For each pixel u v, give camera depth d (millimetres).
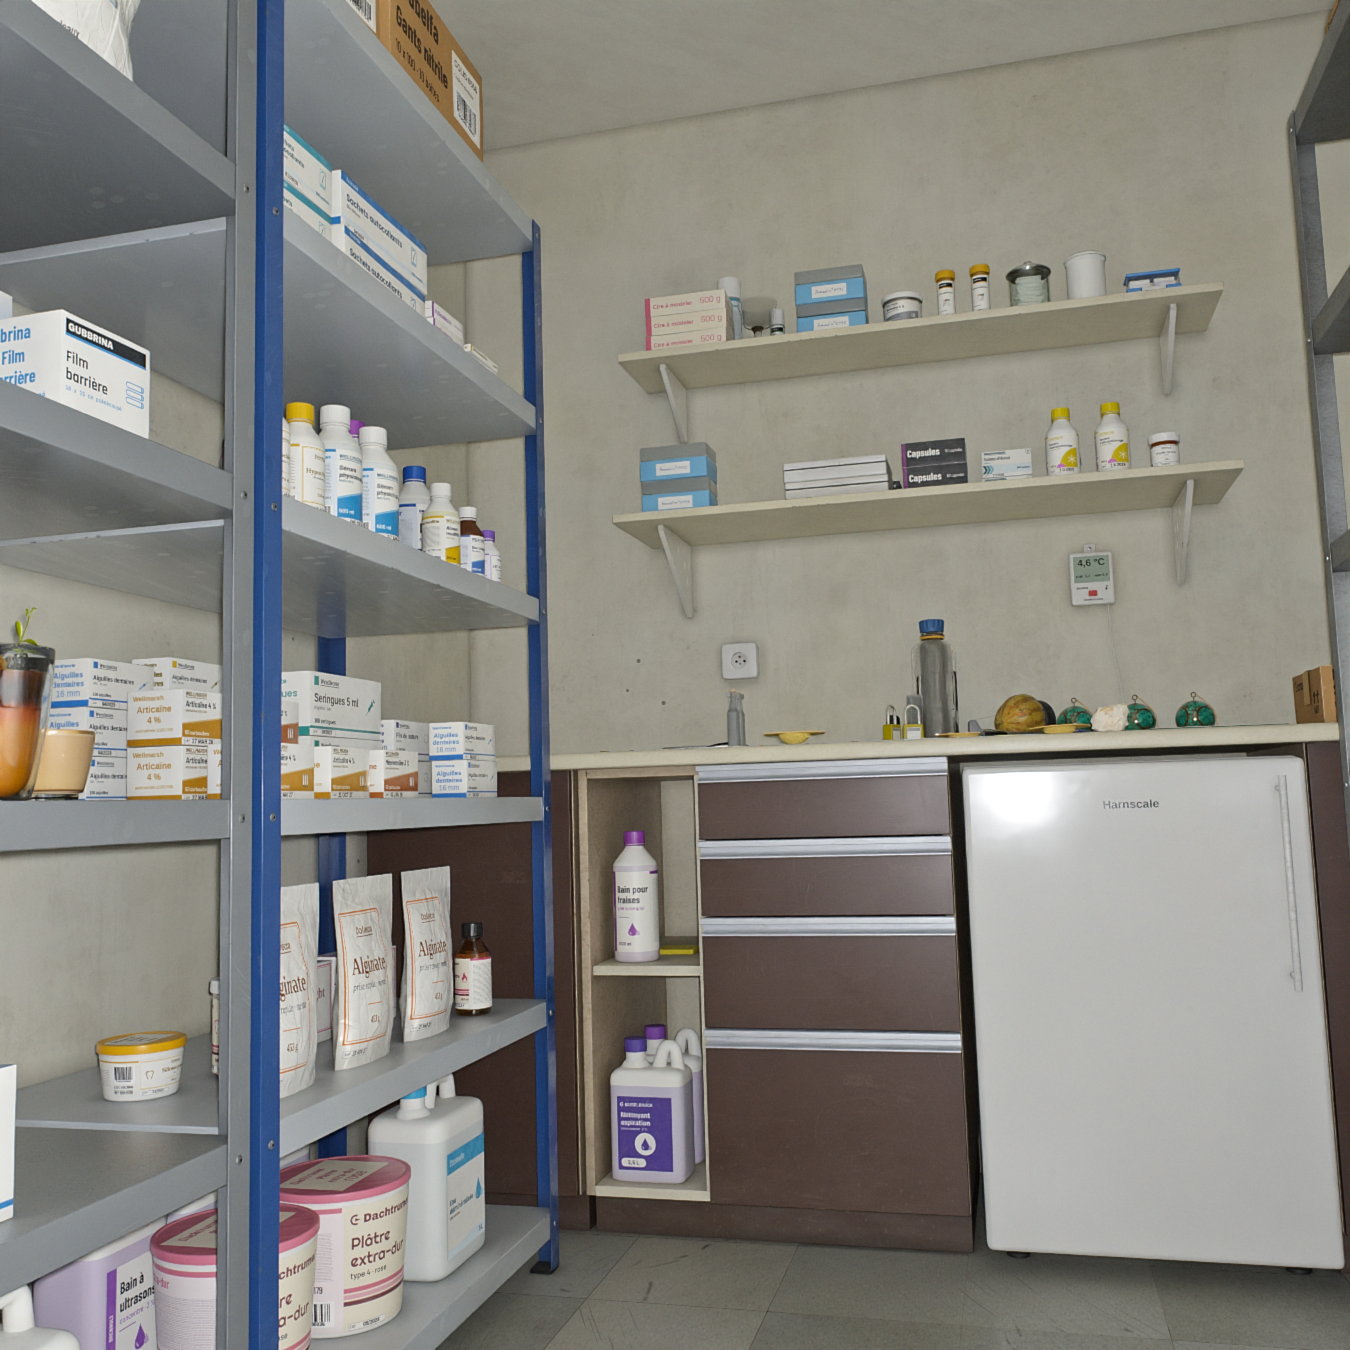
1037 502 2649
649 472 2747
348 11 1726
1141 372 2778
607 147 3151
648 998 2759
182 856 1996
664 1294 2081
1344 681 2013
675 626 2989
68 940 1747
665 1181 2356
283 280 1660
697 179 3083
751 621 2944
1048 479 2501
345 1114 1561
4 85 1203
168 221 1487
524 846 2438
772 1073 2278
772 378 2971
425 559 1864
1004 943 2161
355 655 2562
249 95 1474
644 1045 2435
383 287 1781
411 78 1909
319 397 2131
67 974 1742
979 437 2853
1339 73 1895
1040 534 2799
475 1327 1971
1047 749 2175
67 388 1235
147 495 1326
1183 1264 2145
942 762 2246
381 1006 1753
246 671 1405
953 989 2213
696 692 2961
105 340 1289
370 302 1742
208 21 1692
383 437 1888
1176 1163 2062
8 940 1644
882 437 2908
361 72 1818
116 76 1251
